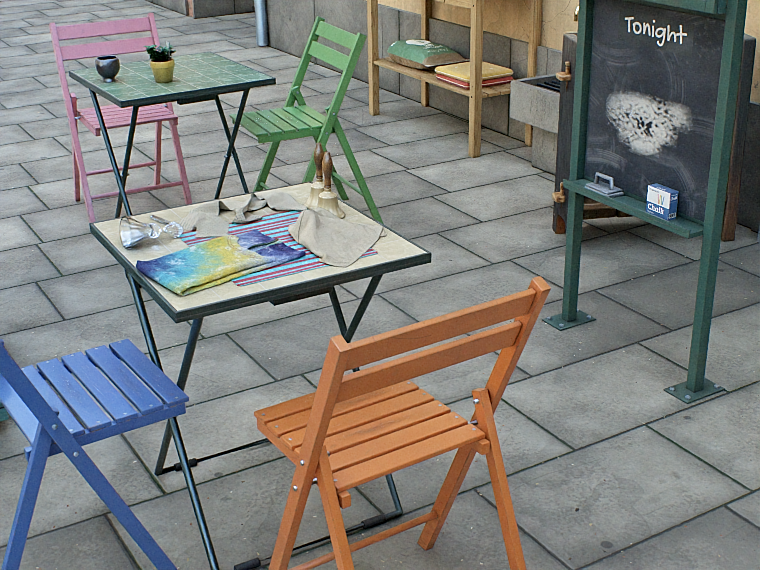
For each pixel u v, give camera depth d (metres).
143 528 2.338
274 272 2.324
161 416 2.333
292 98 4.673
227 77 4.049
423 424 2.233
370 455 2.129
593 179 3.485
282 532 2.174
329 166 2.587
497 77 5.546
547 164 5.231
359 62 7.056
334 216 2.609
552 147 5.170
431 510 2.523
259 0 8.000
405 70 5.916
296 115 4.511
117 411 2.300
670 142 3.143
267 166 4.739
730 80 2.878
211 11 9.420
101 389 2.390
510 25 5.661
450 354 1.991
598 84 3.354
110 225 2.610
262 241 2.480
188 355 2.396
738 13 2.809
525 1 5.511
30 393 2.086
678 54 3.040
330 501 2.015
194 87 3.912
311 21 7.508
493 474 2.217
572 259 3.627
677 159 3.133
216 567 2.498
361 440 2.181
